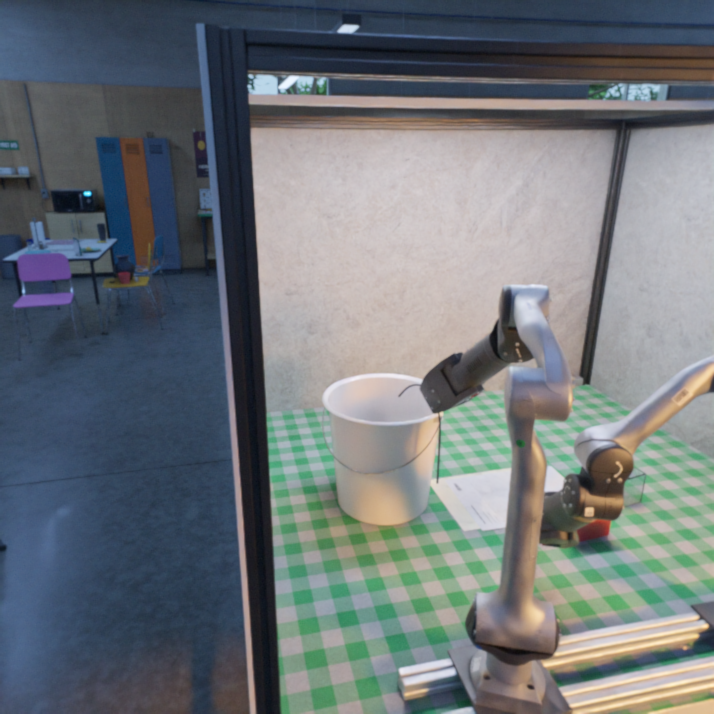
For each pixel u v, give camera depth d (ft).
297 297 5.594
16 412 12.609
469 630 2.697
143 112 25.571
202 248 28.021
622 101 4.282
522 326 2.508
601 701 2.750
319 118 5.015
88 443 11.269
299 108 26.958
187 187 26.969
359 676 2.961
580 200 5.958
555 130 5.649
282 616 3.333
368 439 3.859
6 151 24.914
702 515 4.289
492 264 5.965
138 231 25.709
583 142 5.758
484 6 27.421
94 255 17.328
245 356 1.767
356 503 4.132
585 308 6.406
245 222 1.615
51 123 24.941
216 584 7.610
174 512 9.115
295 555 3.829
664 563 3.788
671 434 5.501
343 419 3.916
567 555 3.846
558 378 2.256
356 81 27.183
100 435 11.584
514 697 2.621
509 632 2.601
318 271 5.558
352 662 3.040
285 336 5.697
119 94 25.149
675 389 2.649
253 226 1.623
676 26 29.882
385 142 5.306
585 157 5.815
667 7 29.457
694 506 4.395
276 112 26.788
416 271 5.794
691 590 3.563
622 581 3.625
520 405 2.266
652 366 5.676
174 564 7.978
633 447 2.730
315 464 4.937
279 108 26.762
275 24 25.663
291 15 25.693
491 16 27.638
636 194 5.719
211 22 25.091
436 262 5.813
